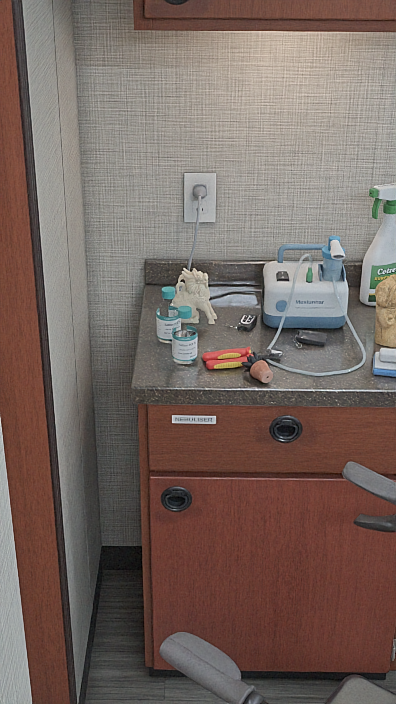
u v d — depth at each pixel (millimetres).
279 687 2343
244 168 2129
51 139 1725
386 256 2103
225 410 1892
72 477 2051
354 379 1882
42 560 1732
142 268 2250
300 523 2026
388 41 1991
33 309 1488
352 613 2148
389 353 1893
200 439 1926
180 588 2119
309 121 2076
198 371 1906
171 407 1890
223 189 2153
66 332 1938
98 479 2549
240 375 1893
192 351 1916
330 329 2061
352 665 2227
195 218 2180
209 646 1256
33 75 1540
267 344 2002
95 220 2194
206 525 2032
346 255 2227
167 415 1900
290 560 2076
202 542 2055
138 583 2653
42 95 1626
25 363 1533
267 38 1993
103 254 2234
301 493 1988
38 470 1636
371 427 1906
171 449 1939
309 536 2043
